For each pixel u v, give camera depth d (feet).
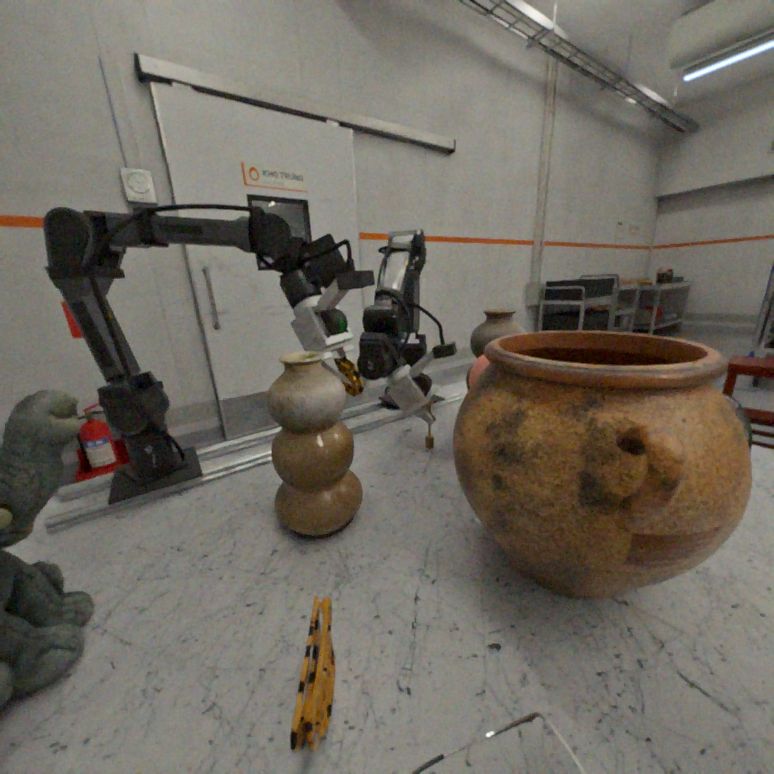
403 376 2.173
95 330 1.702
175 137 6.436
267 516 1.711
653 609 1.148
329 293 1.683
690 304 19.535
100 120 5.953
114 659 1.073
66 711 0.944
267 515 1.719
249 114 7.036
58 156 5.762
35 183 5.680
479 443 1.084
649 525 0.824
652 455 0.712
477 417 1.124
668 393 0.859
